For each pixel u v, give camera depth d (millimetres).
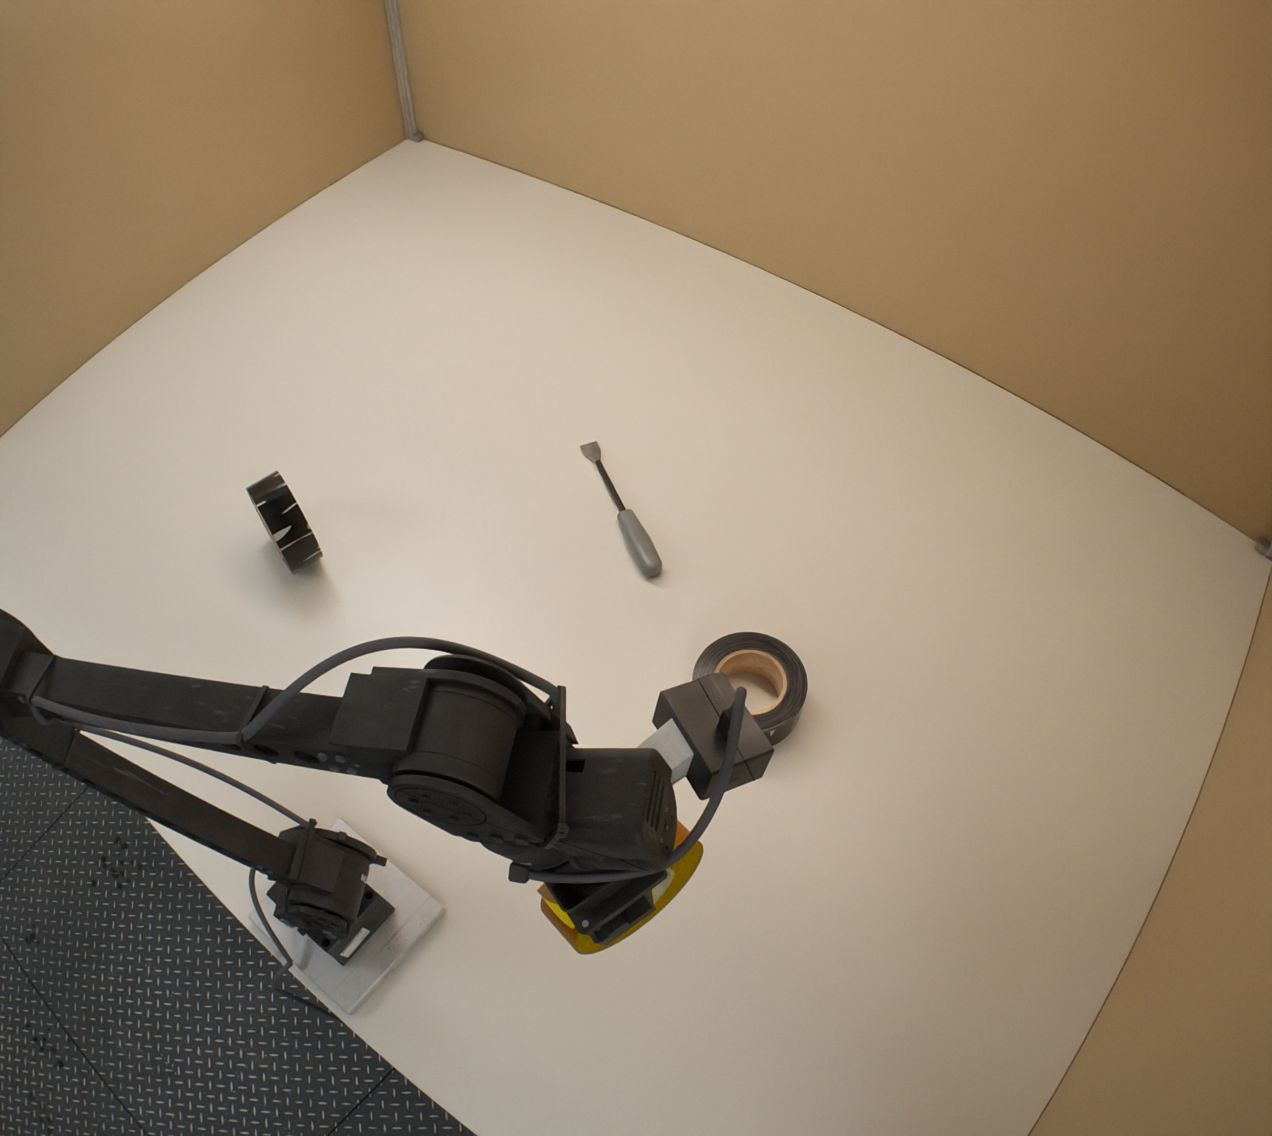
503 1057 897
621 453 1350
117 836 1820
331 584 1231
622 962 957
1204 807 983
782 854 1023
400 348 1487
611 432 1373
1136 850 1001
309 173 1730
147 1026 1585
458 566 1245
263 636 1187
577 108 1565
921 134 1192
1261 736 907
